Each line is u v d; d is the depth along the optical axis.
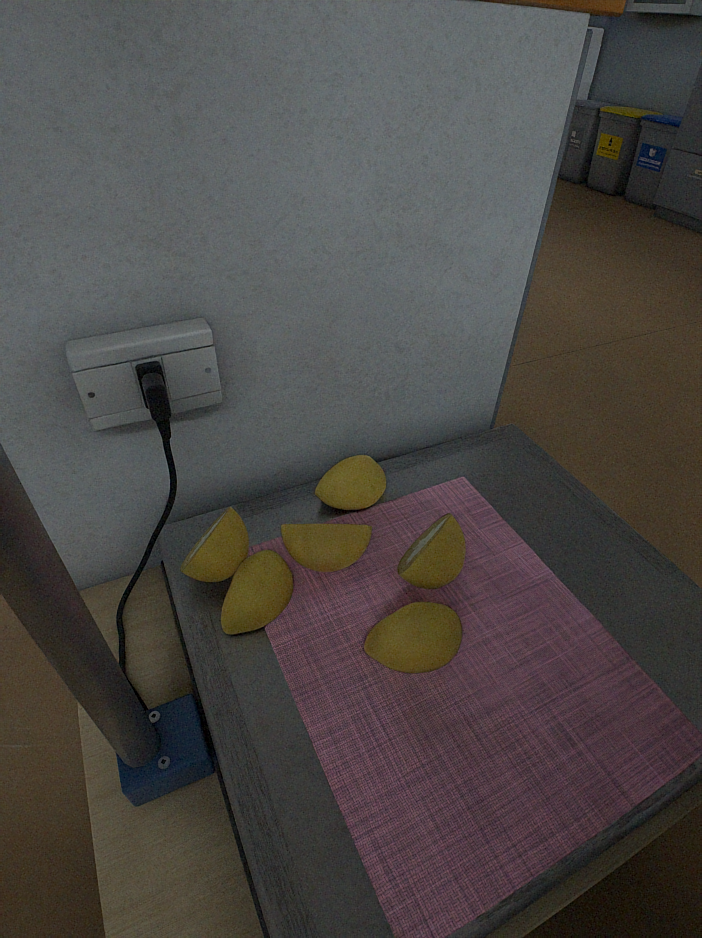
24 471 0.478
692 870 0.692
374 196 0.465
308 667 0.445
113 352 0.418
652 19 3.314
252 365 0.518
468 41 0.416
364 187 0.456
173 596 0.499
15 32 0.298
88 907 0.641
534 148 0.505
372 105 0.416
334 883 0.332
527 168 0.515
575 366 1.749
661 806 0.373
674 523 1.206
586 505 0.611
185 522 0.568
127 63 0.332
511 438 0.704
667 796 0.377
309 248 0.469
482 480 0.637
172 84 0.350
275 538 0.553
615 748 0.401
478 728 0.411
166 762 0.400
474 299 0.592
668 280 2.418
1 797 0.731
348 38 0.378
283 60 0.369
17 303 0.391
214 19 0.337
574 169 3.878
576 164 3.848
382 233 0.491
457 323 0.603
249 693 0.428
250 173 0.408
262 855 0.342
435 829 0.356
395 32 0.389
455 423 0.713
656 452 1.408
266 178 0.416
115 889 0.384
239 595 0.454
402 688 0.434
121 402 0.448
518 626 0.483
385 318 0.554
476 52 0.424
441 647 0.437
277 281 0.475
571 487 0.634
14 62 0.306
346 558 0.501
